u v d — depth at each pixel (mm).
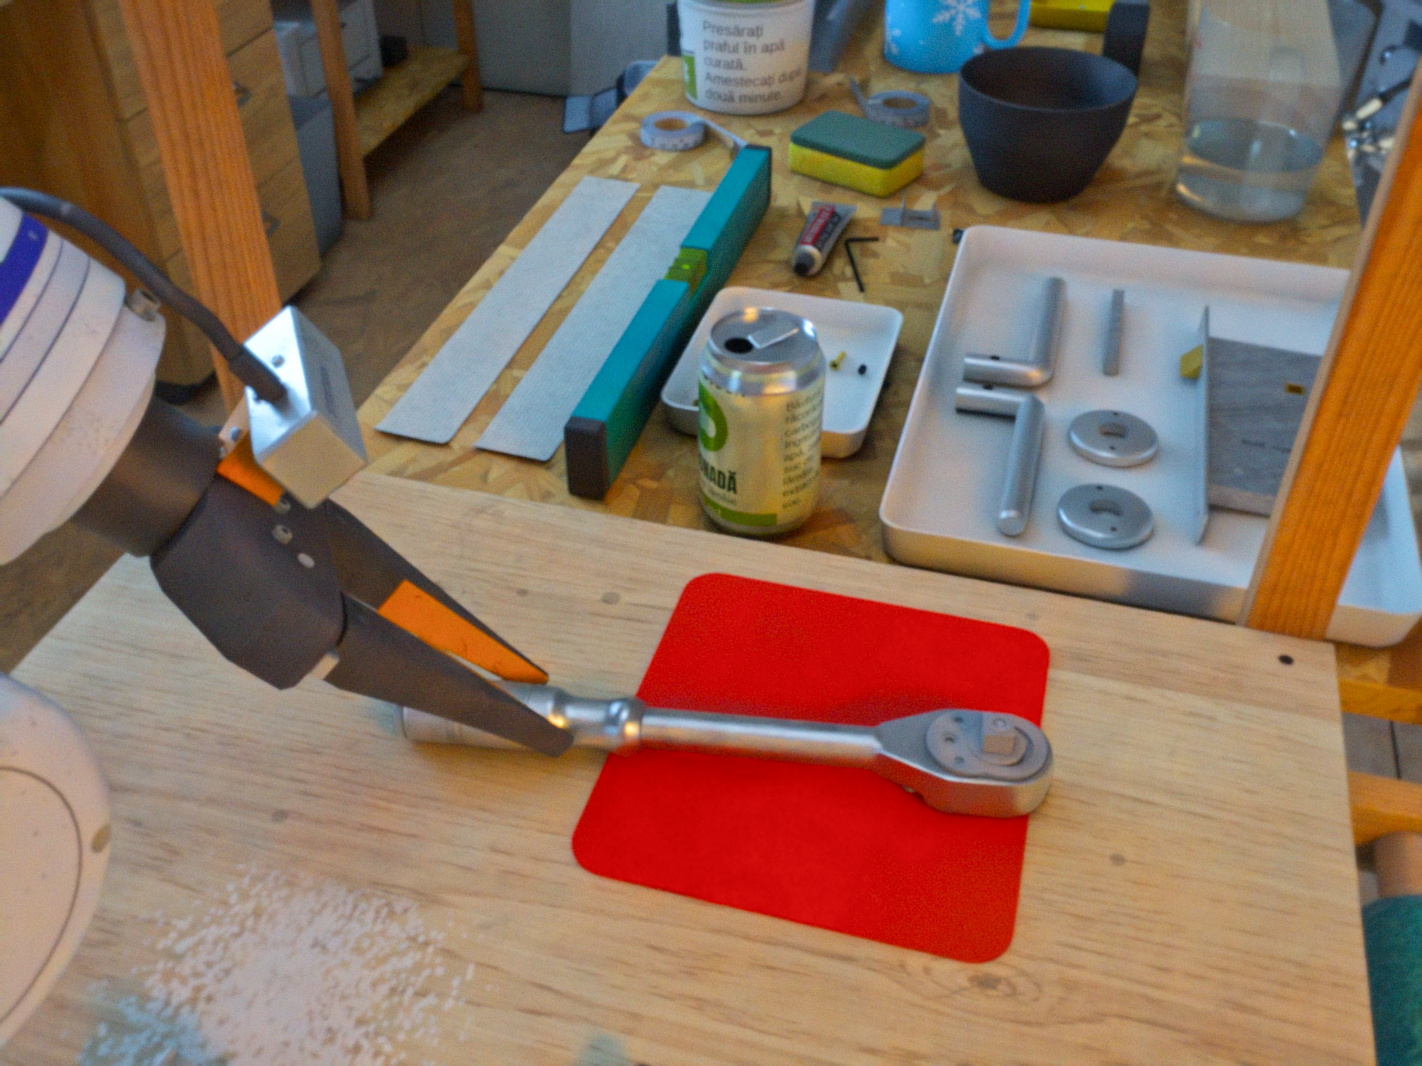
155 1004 467
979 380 877
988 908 495
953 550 717
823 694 578
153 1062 451
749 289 924
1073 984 473
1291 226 1048
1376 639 680
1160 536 754
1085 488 773
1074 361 894
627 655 599
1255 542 750
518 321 938
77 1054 454
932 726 533
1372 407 534
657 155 1152
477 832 524
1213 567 733
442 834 524
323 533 477
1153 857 515
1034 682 583
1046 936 488
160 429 434
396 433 836
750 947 485
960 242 1029
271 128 2327
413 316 2530
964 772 515
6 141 2054
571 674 590
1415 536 710
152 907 498
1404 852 614
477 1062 451
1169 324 930
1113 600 713
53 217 419
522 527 669
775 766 547
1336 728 565
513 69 3331
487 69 3350
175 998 469
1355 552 576
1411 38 2443
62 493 398
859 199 1086
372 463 812
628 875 506
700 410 721
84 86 1954
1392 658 683
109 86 1945
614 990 472
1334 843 520
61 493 398
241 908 498
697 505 780
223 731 565
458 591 632
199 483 439
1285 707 575
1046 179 1053
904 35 1284
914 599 628
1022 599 627
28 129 2029
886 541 732
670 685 582
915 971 477
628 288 974
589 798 534
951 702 574
